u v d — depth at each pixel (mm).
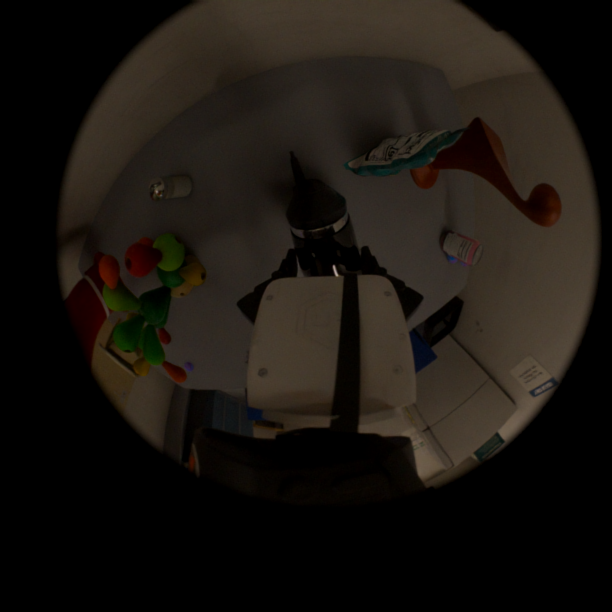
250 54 122
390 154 177
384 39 137
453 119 270
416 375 903
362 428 1838
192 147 181
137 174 151
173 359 300
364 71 199
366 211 294
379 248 328
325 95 208
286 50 143
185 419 662
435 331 1035
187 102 149
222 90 159
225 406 1320
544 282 246
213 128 182
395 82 217
